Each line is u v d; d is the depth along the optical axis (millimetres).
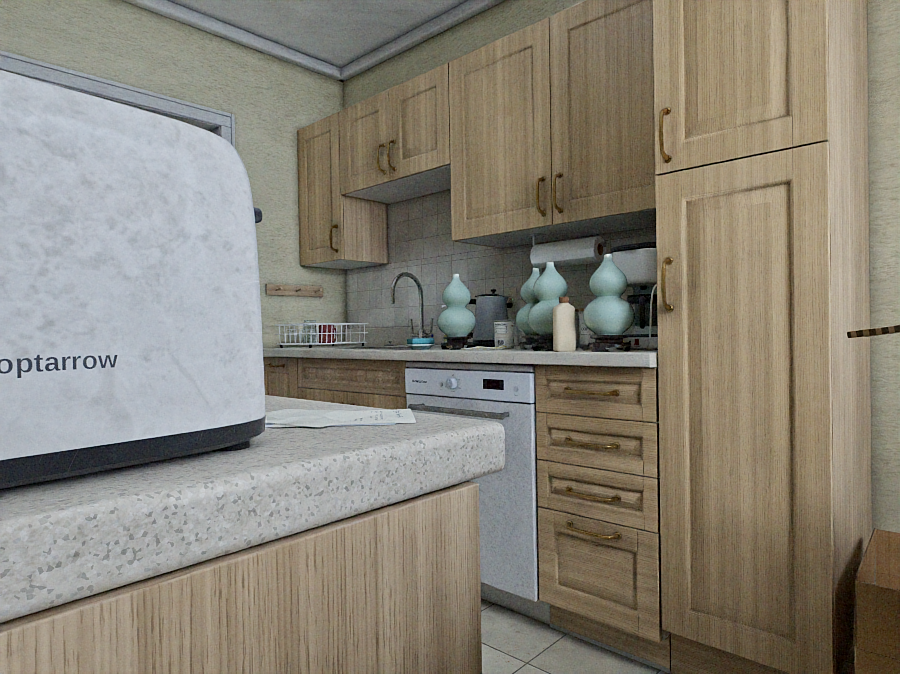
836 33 1392
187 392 307
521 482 1901
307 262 3212
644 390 1622
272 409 528
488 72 2325
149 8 2664
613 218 2036
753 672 1506
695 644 1606
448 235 2921
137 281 288
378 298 3299
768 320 1407
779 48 1382
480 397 2007
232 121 2962
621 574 1682
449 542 386
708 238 1497
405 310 3148
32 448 252
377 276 3300
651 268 1789
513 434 1919
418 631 365
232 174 338
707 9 1487
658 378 1594
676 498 1567
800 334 1360
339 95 3475
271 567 290
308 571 306
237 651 277
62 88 270
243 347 339
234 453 333
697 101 1509
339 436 382
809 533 1357
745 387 1445
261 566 286
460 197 2437
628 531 1664
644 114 1890
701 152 1504
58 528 225
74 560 228
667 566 1588
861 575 1336
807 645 1364
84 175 271
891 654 1237
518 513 1912
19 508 232
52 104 264
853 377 1542
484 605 2087
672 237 1559
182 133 313
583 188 2048
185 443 306
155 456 294
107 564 237
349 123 2943
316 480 310
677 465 1563
